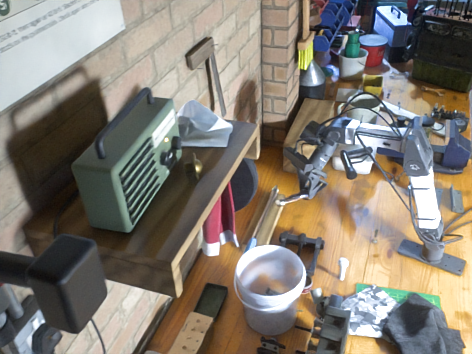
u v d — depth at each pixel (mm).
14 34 713
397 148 1376
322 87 2213
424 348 1285
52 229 795
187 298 1477
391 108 2348
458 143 1865
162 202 839
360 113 2075
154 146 812
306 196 1570
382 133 1382
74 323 560
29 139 784
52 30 783
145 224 794
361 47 2740
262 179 1956
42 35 764
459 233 1661
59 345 967
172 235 770
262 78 1978
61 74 831
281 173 1984
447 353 1292
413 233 1668
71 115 873
